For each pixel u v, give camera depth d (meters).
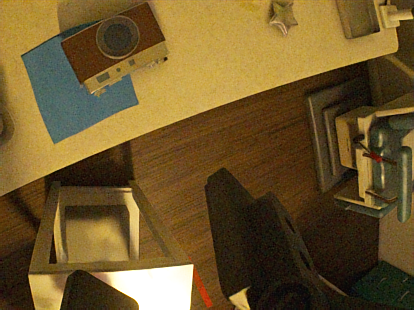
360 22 0.612
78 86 0.416
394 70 1.692
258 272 0.057
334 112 1.697
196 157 1.507
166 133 1.415
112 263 0.660
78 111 0.424
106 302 0.099
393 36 0.680
